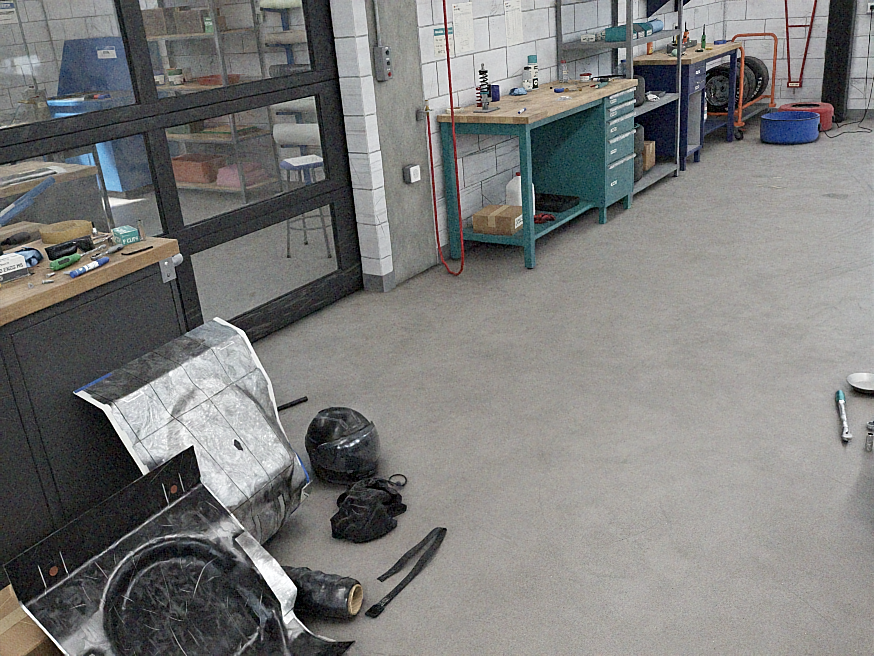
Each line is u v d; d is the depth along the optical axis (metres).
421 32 4.775
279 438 2.661
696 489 2.796
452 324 4.321
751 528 2.582
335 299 4.769
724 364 3.638
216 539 2.300
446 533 2.687
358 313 4.581
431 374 3.789
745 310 4.172
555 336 4.069
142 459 2.352
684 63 6.718
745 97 8.055
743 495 2.743
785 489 2.755
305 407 3.590
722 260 4.889
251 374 2.739
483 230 5.218
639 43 5.874
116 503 2.153
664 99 6.421
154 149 3.649
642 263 4.957
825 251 4.885
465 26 5.113
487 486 2.916
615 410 3.340
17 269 2.343
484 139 5.482
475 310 4.477
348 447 2.920
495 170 5.651
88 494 2.437
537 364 3.794
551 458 3.050
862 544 2.470
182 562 2.241
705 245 5.171
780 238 5.176
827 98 8.396
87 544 2.088
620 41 5.876
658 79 6.897
